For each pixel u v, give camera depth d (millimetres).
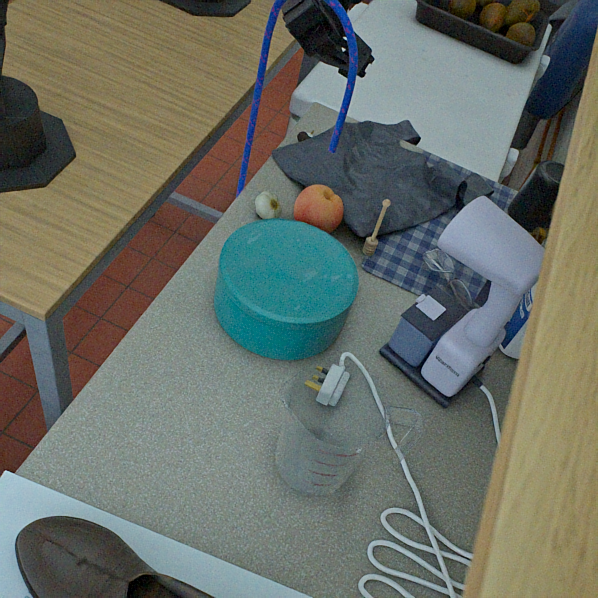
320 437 839
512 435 257
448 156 1378
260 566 722
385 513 789
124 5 1283
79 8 1240
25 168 943
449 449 873
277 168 1145
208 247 994
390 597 735
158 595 660
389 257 1069
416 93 1503
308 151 1147
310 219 1013
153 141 1057
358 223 1047
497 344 877
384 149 1245
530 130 2450
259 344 874
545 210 1156
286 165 1145
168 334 881
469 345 850
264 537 743
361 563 751
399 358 932
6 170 932
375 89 1472
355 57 830
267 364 888
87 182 967
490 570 218
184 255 2188
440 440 878
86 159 996
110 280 2054
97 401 797
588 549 231
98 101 1086
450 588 745
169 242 2208
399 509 796
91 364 1858
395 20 1699
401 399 905
